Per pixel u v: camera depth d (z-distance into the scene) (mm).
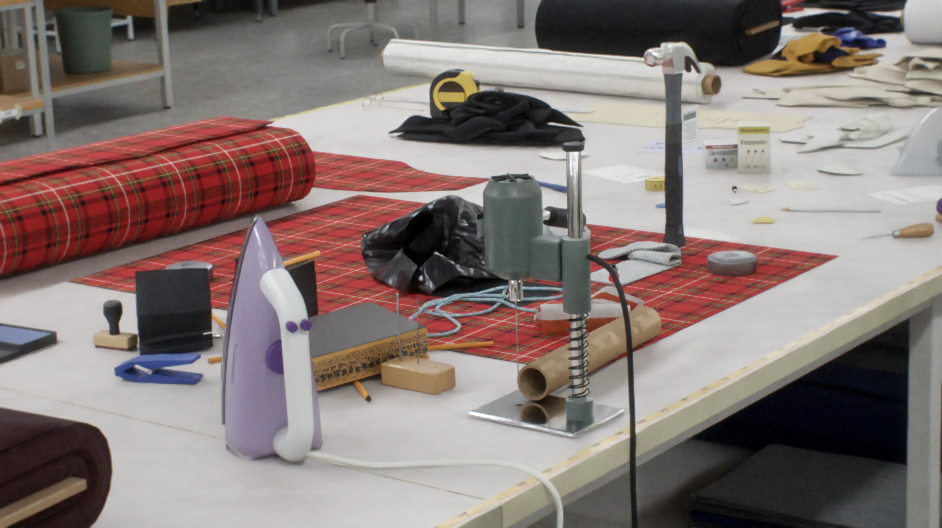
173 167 3459
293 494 2262
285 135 3668
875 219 3439
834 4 6064
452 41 12217
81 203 3298
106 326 2965
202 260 3327
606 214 3551
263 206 3629
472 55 4953
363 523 2169
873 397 3971
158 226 3434
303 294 2868
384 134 4373
